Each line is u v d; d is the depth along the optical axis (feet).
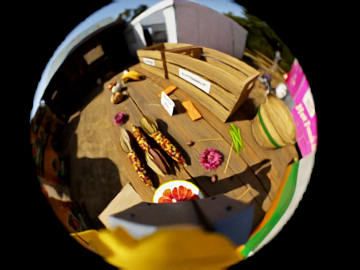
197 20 3.002
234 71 1.251
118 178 3.713
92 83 9.355
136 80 2.100
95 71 8.326
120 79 2.381
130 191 1.245
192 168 1.009
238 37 5.627
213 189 0.860
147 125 1.170
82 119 6.526
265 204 0.523
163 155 1.051
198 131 1.218
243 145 1.041
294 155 2.255
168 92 1.585
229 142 1.097
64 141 5.702
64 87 4.998
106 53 7.366
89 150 4.627
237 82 0.658
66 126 7.119
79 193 3.031
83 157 4.396
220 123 1.239
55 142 4.642
